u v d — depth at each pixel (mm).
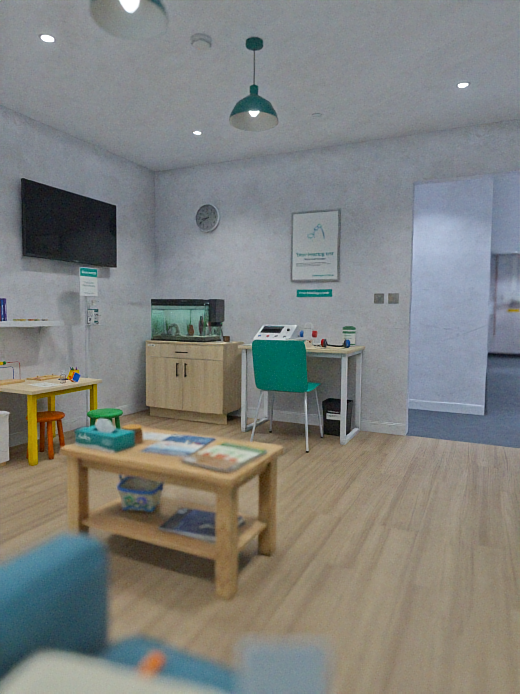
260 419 4414
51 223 3711
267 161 4420
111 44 2612
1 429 3074
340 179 4136
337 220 4156
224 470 1678
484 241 4775
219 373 4248
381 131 3815
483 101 3261
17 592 726
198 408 4363
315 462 3253
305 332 4087
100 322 4347
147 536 1860
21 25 2446
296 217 4316
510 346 11579
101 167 4290
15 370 3577
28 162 3613
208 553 1733
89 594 834
